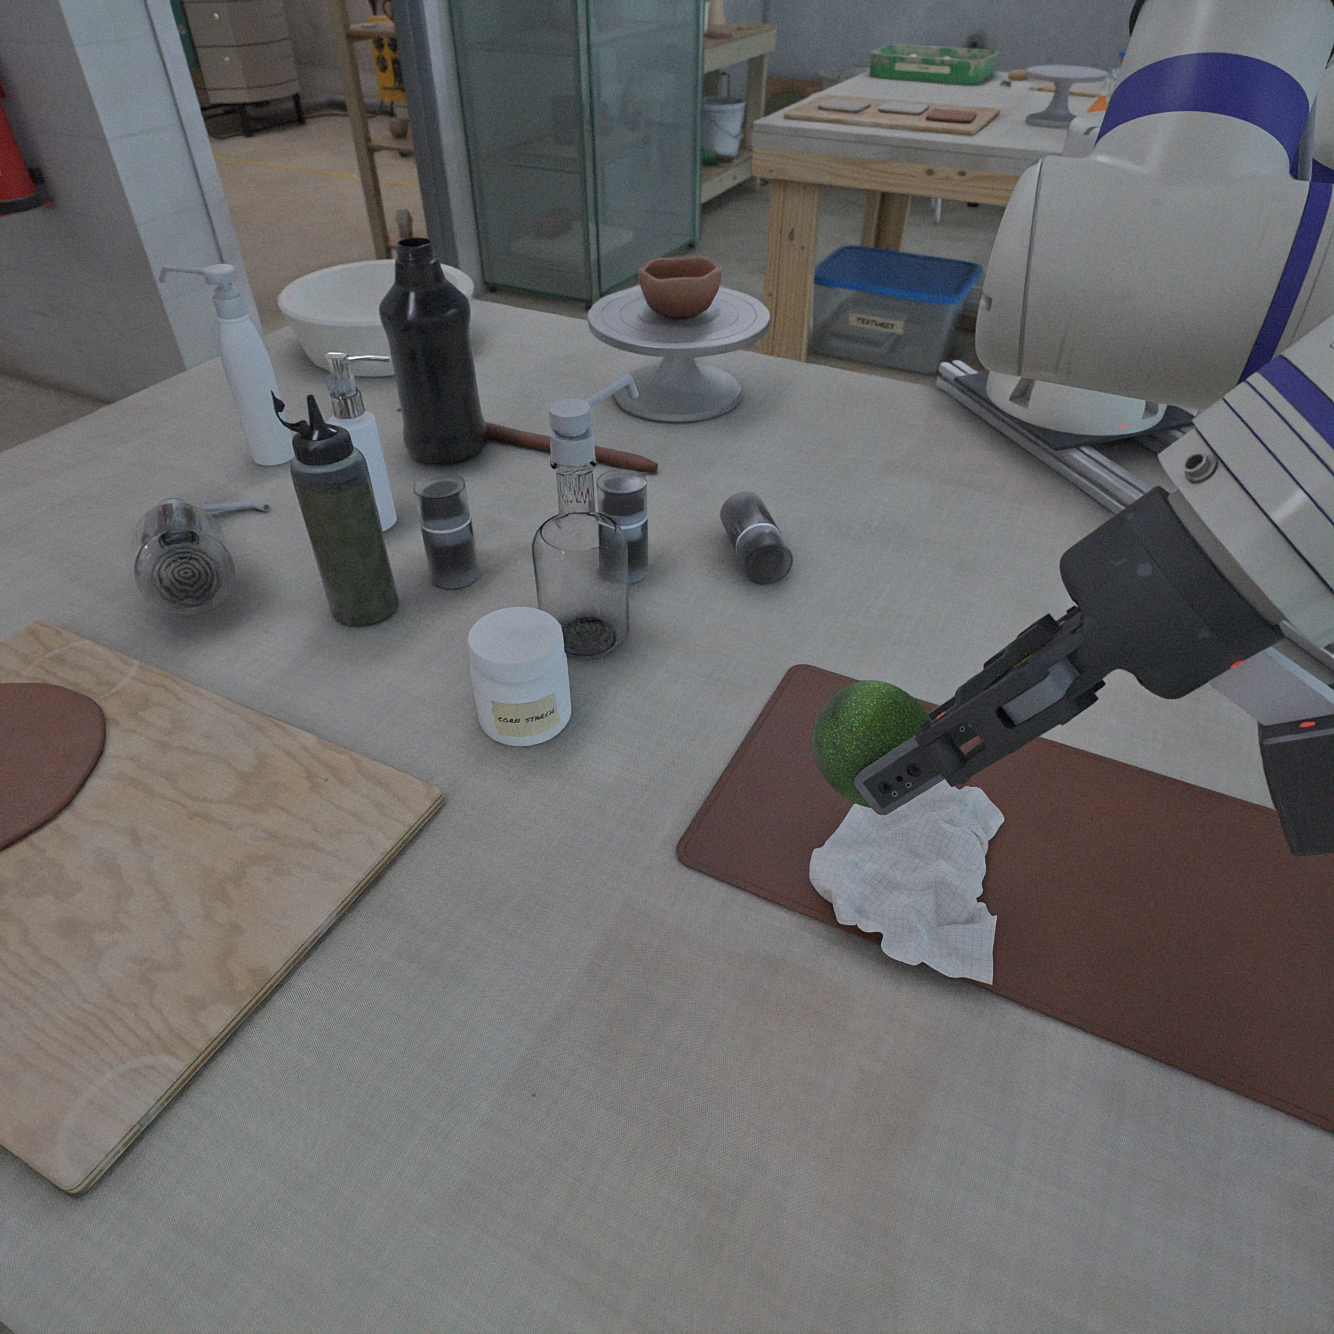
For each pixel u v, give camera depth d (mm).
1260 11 396
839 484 1014
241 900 586
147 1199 464
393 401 1176
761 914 592
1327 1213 459
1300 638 794
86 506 979
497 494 997
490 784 677
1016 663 396
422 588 865
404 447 1080
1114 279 406
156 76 2417
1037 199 418
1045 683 340
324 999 547
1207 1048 522
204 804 647
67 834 627
